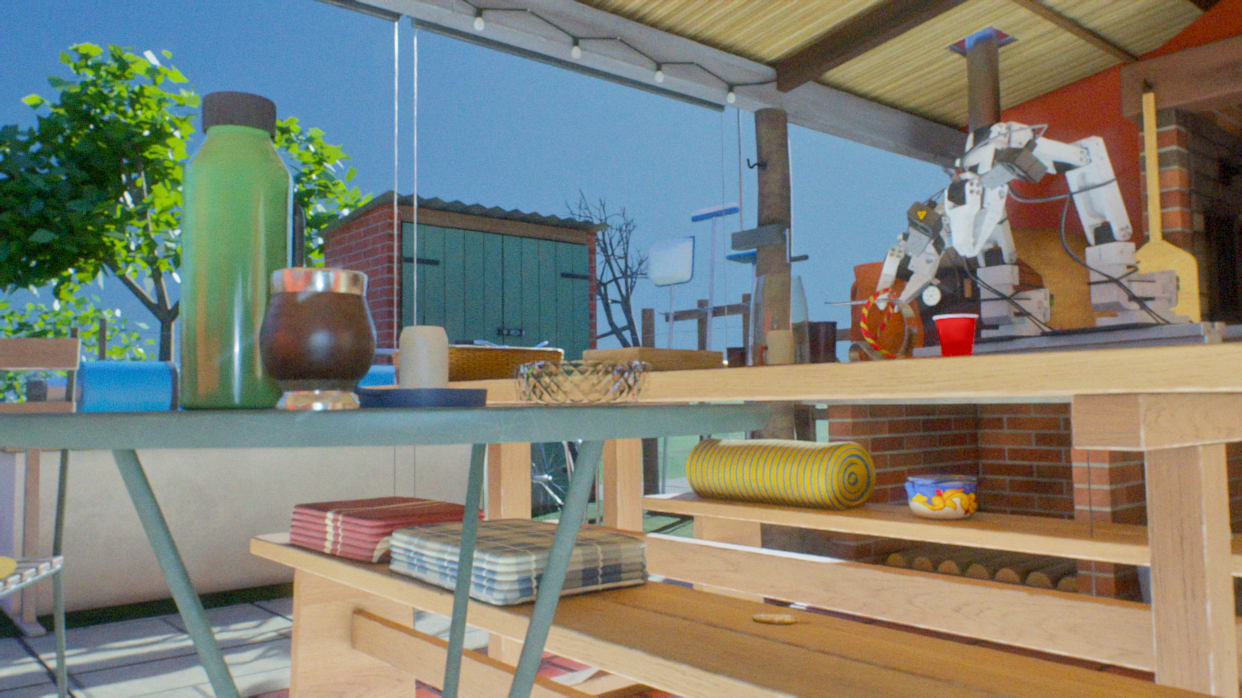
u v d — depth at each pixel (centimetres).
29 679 250.4
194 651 277.1
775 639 104.4
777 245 358.2
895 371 108.9
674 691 95.9
